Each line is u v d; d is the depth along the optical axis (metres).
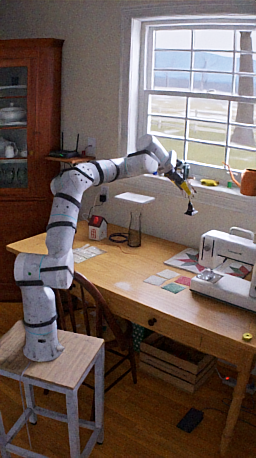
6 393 2.265
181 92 2.408
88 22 2.594
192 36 2.285
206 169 2.445
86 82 2.747
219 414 2.156
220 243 1.827
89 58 2.674
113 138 2.727
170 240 2.646
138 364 2.607
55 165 3.022
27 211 3.056
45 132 2.868
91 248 2.426
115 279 2.075
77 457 1.571
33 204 3.043
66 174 1.628
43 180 2.988
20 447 1.873
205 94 2.312
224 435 1.804
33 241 2.522
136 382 2.416
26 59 2.669
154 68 2.520
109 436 1.996
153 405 2.238
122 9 2.377
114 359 2.651
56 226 1.513
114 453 1.881
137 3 2.316
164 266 2.239
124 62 2.492
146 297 1.909
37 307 1.492
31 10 2.904
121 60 2.498
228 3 1.948
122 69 2.516
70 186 1.587
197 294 1.946
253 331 1.640
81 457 1.697
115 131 2.701
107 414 2.158
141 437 1.995
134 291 1.962
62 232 1.506
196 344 1.773
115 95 2.622
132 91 2.545
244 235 2.303
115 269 2.186
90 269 2.176
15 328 1.770
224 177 2.383
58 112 2.907
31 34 2.969
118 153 2.713
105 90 2.663
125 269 2.190
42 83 2.742
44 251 2.381
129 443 1.952
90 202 3.012
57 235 1.498
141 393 2.337
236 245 1.781
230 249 1.801
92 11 2.546
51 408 2.179
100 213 2.977
